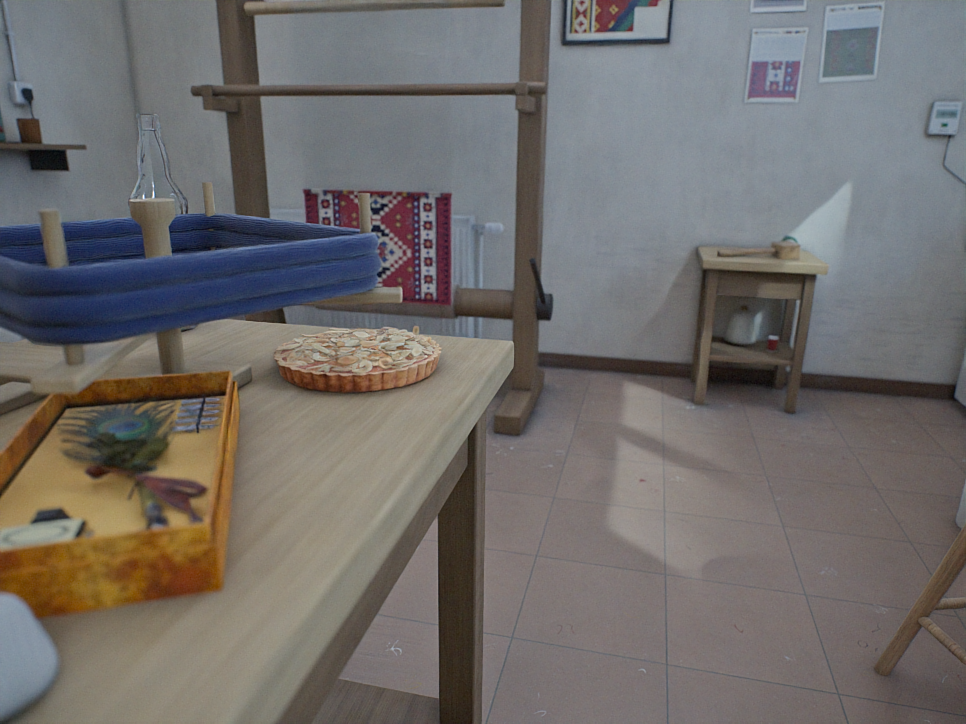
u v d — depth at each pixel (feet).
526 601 5.381
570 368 11.128
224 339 2.982
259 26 10.747
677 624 5.142
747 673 4.668
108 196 11.184
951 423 9.054
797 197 9.652
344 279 2.140
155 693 1.055
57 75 10.057
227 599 1.275
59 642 1.160
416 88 7.947
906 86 8.975
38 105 9.791
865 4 8.813
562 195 10.399
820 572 5.802
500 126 10.324
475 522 3.026
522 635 5.005
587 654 4.824
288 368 2.391
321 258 2.059
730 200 9.867
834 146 9.365
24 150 9.634
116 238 2.560
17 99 9.327
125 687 1.066
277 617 1.228
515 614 5.229
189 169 11.732
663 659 4.786
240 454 1.874
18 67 9.440
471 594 3.135
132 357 2.491
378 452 1.897
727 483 7.338
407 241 8.994
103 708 1.025
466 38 10.080
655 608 5.319
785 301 9.941
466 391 2.382
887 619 5.227
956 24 8.663
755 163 9.654
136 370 2.349
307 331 3.128
